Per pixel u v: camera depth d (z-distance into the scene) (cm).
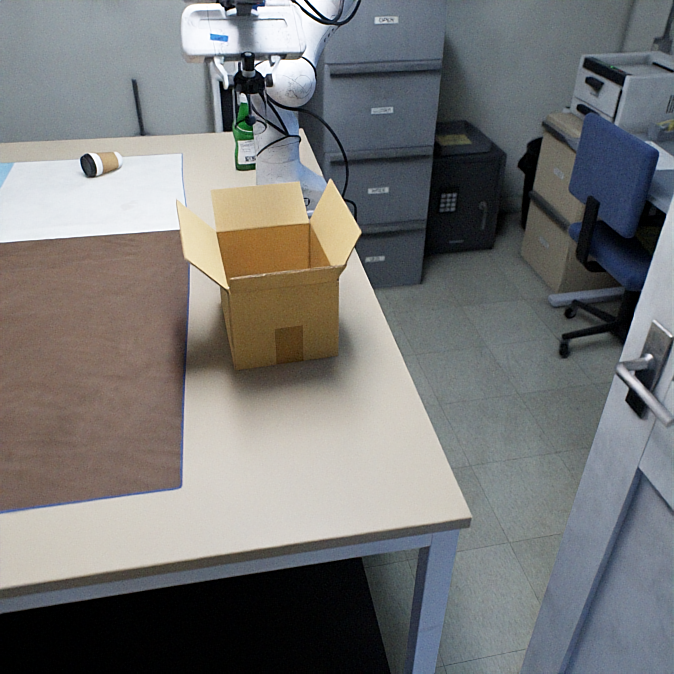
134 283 142.8
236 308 111.4
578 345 270.7
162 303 136.5
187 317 132.4
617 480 107.1
